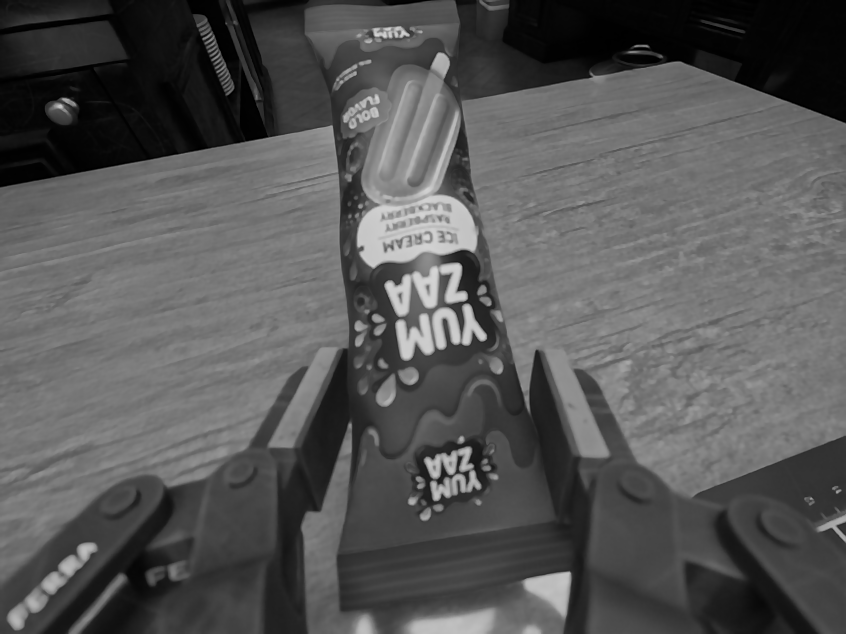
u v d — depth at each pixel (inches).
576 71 97.74
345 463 6.36
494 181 12.02
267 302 9.04
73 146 20.42
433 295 3.71
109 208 12.43
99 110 19.67
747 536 2.17
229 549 2.22
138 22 20.47
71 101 18.97
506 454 3.58
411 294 3.73
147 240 11.08
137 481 2.65
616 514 2.31
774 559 2.06
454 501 3.51
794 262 8.81
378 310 3.79
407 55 4.76
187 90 27.55
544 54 101.82
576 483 2.86
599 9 81.61
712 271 8.78
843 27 46.87
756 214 10.07
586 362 7.37
